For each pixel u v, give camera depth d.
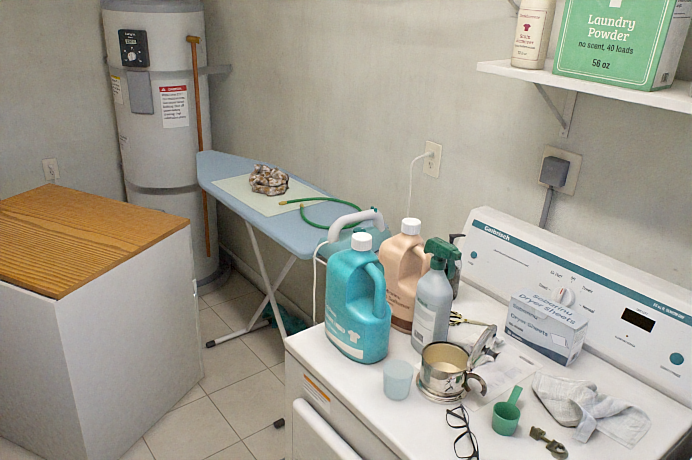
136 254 1.888
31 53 2.657
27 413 1.943
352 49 2.032
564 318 1.190
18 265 1.754
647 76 1.034
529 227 1.440
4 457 2.023
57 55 2.729
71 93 2.831
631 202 1.344
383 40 1.892
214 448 2.100
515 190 1.605
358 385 1.124
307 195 2.134
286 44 2.366
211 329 2.778
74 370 1.741
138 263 1.907
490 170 1.660
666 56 1.026
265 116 2.653
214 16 2.825
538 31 1.191
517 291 1.284
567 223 1.496
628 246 1.376
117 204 2.216
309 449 1.206
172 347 2.194
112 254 1.843
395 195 2.033
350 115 2.133
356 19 1.976
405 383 1.136
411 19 1.769
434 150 1.817
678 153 1.234
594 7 1.080
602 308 1.248
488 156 1.654
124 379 1.970
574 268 1.304
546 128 1.479
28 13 2.591
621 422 1.057
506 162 1.607
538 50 1.207
